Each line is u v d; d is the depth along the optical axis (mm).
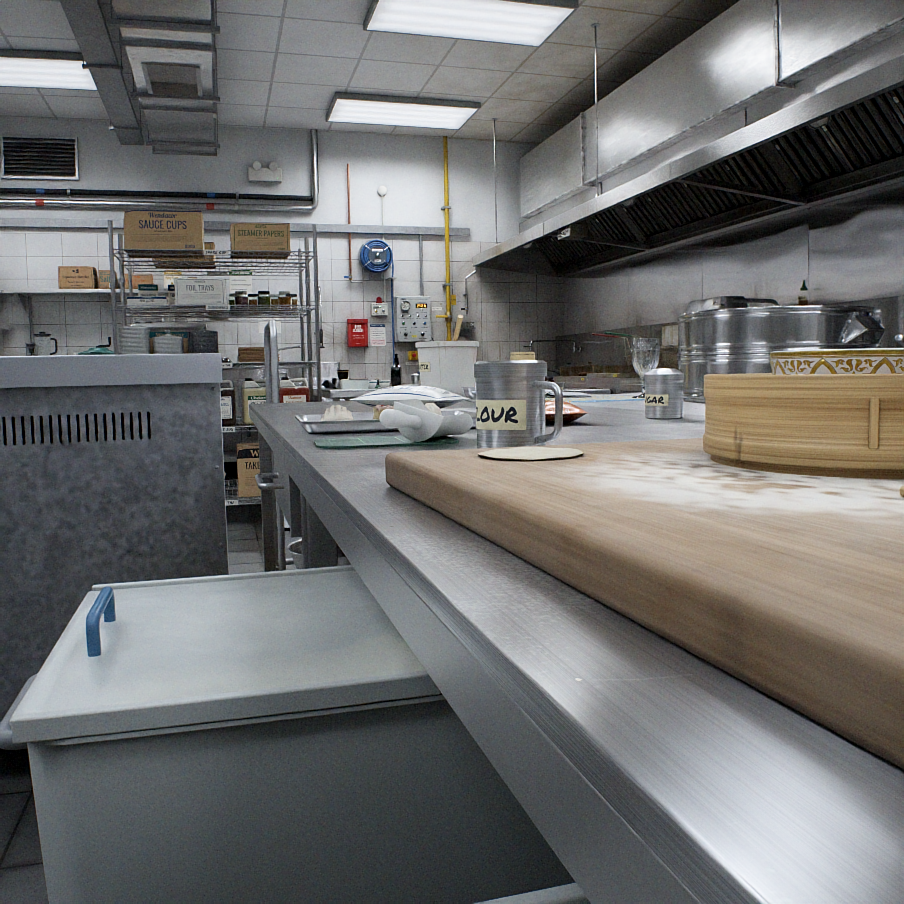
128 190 7158
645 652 252
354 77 6230
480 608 304
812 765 176
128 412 1743
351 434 1209
